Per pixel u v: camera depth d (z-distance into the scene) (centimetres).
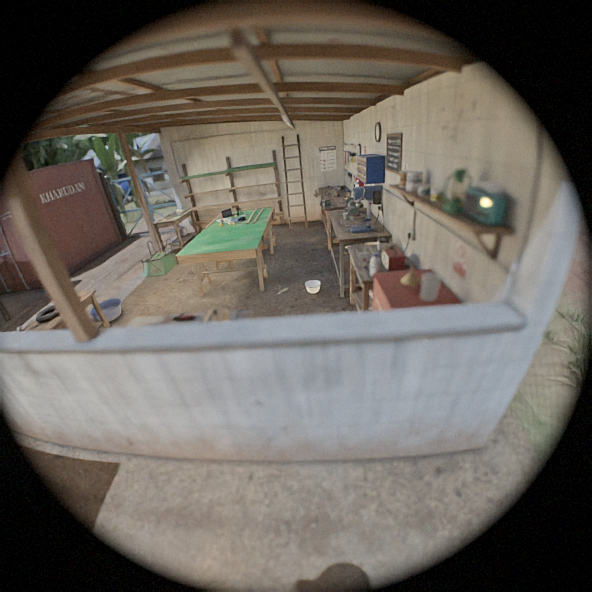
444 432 162.6
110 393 159.4
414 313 130.7
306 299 381.0
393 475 169.9
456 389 140.8
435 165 193.5
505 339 121.5
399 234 298.2
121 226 801.7
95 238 697.0
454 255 181.4
